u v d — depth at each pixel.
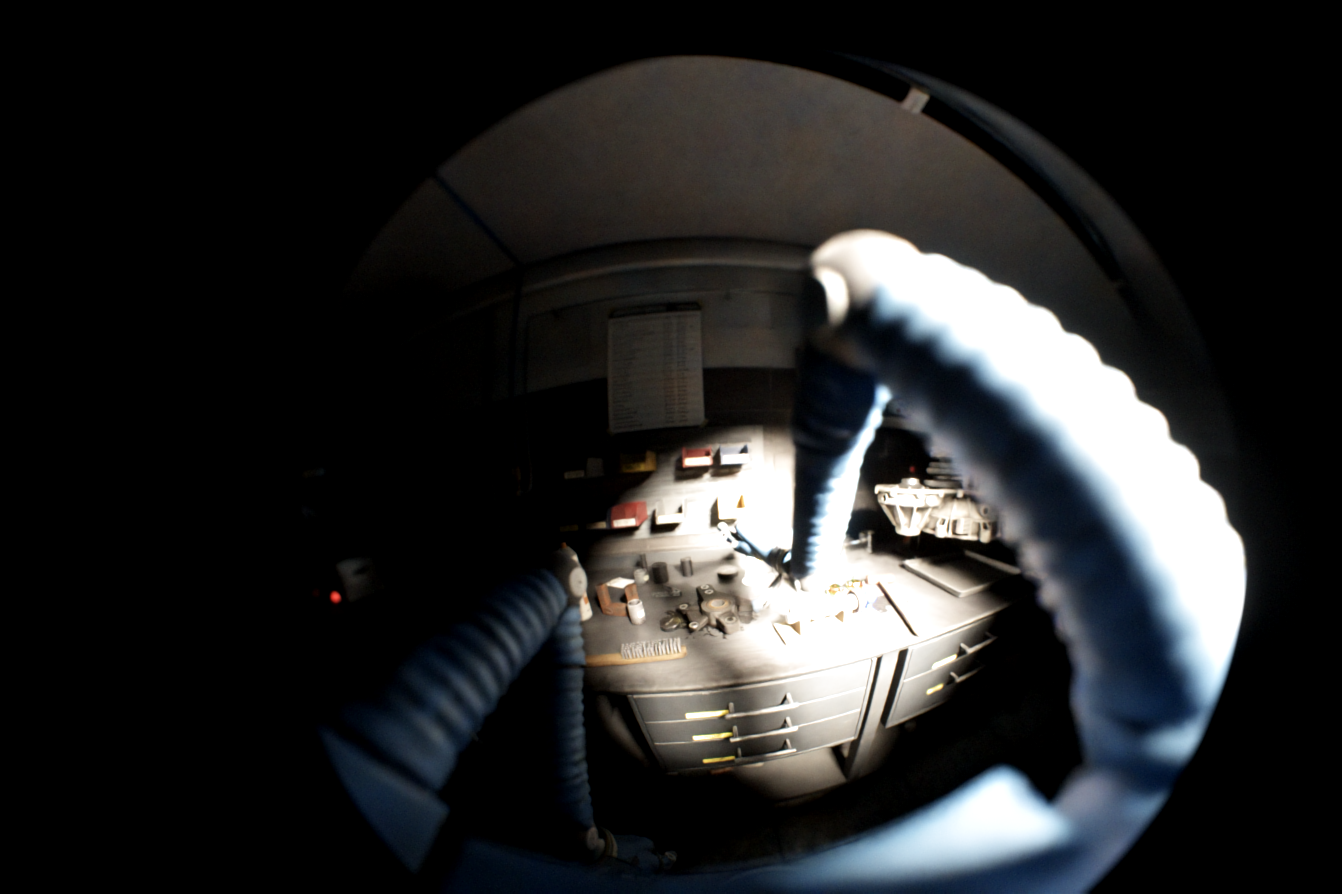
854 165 0.420
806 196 0.589
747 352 0.997
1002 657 0.700
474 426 0.817
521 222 0.440
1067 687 0.889
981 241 0.609
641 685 0.434
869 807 0.693
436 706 0.098
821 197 0.588
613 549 1.086
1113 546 0.054
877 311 0.113
